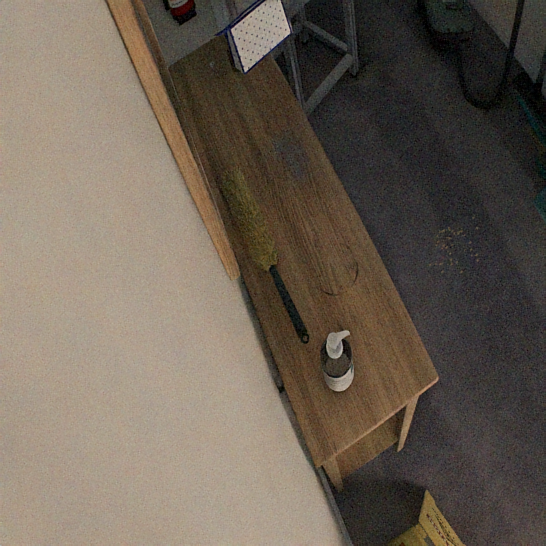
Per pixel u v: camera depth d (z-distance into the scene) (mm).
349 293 1220
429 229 2133
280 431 742
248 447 362
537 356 1814
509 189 2128
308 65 2639
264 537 272
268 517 316
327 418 1112
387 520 1709
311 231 1306
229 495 234
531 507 1589
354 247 1264
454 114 2343
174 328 269
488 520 1617
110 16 506
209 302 488
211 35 2614
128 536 106
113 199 234
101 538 93
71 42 248
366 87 2506
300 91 2214
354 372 1142
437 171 2237
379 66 2548
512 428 1731
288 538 361
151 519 126
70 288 135
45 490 79
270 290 1263
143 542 113
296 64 2095
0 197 104
